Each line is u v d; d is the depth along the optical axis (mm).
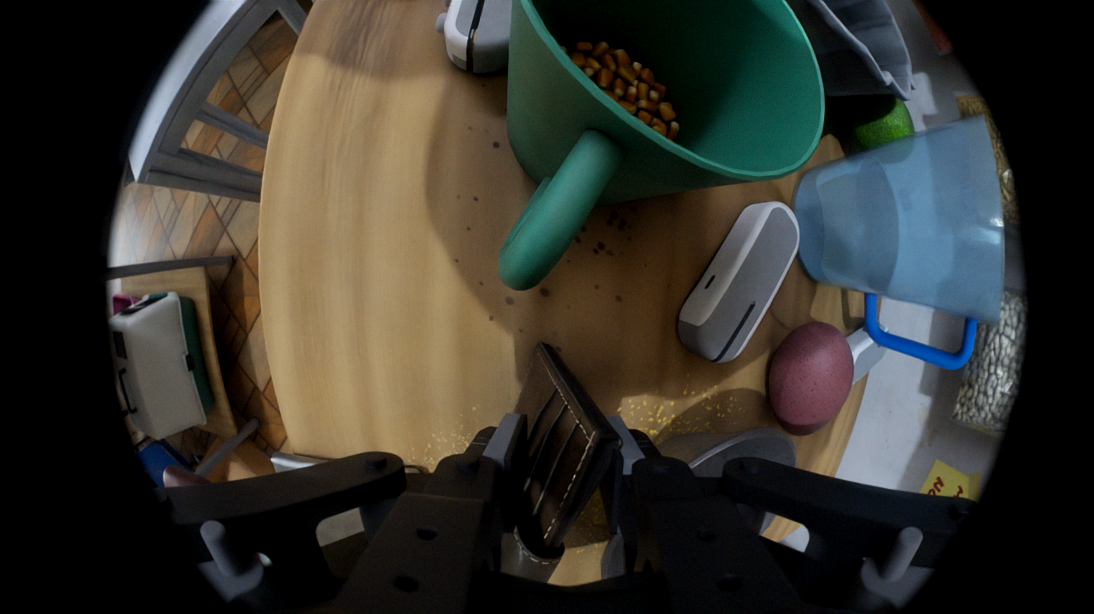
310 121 108
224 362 762
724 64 95
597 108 51
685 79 117
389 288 130
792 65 69
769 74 79
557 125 70
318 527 93
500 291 143
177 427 385
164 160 116
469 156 131
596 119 55
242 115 660
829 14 64
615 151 60
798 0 72
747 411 190
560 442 85
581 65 119
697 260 164
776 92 78
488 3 97
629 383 164
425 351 138
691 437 161
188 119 125
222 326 750
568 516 73
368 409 134
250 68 620
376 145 120
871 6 101
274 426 848
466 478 52
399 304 132
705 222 163
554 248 61
